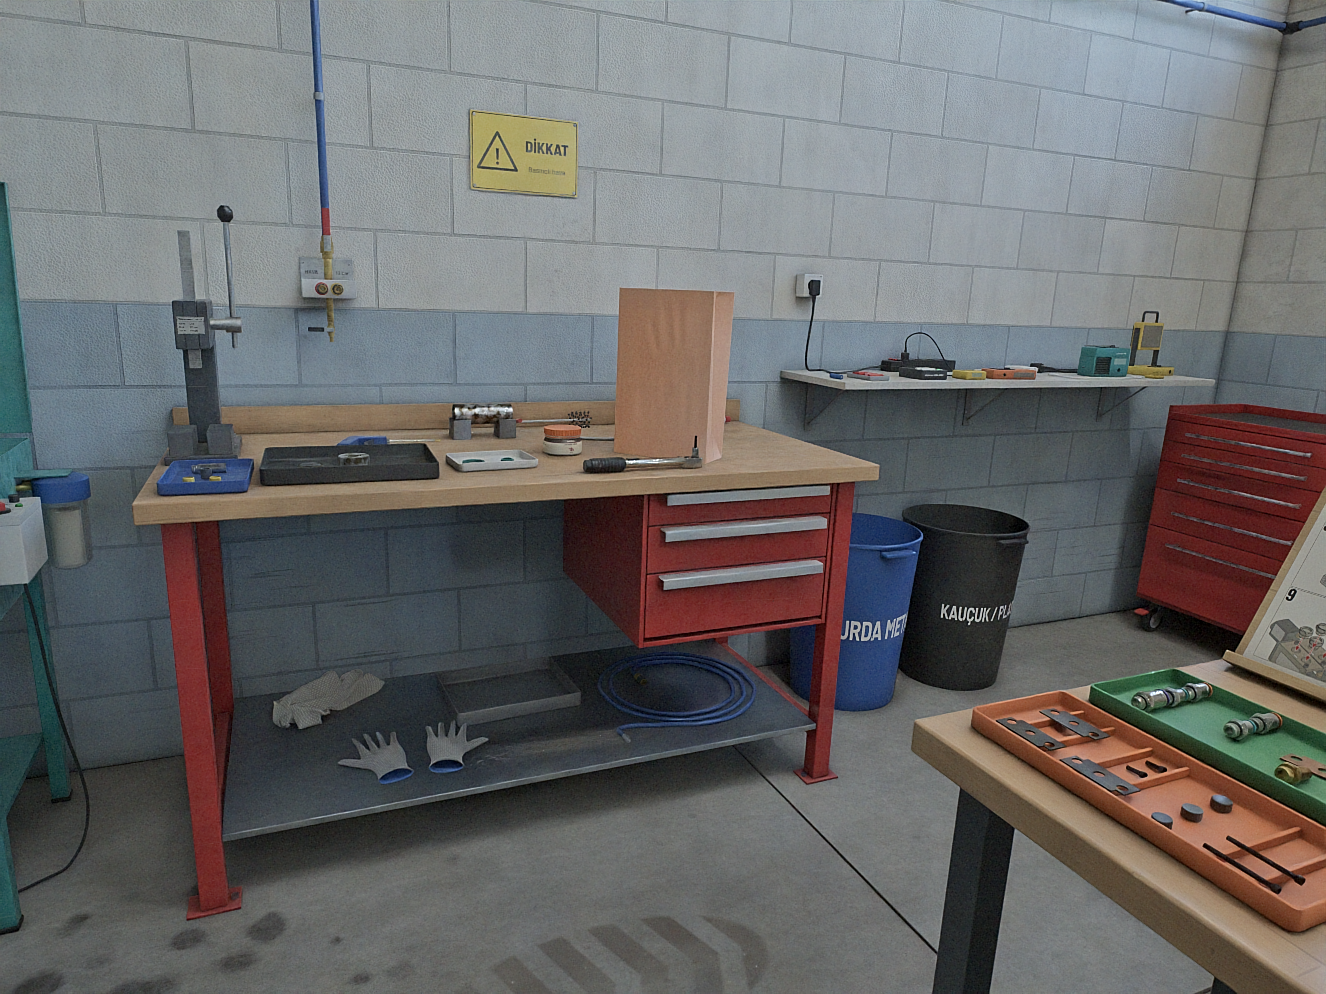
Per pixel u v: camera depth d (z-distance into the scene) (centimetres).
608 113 241.1
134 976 161.2
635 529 201.3
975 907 83.7
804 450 229.2
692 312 201.2
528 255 241.5
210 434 183.8
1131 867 62.9
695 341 202.0
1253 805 69.9
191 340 180.7
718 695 245.4
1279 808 68.0
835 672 229.1
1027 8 286.7
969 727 82.8
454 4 219.6
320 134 208.6
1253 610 309.7
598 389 258.8
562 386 254.2
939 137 284.9
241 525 228.6
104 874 188.1
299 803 187.4
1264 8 328.0
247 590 233.0
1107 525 360.7
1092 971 171.2
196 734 168.7
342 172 218.5
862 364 293.9
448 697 229.7
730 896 188.8
